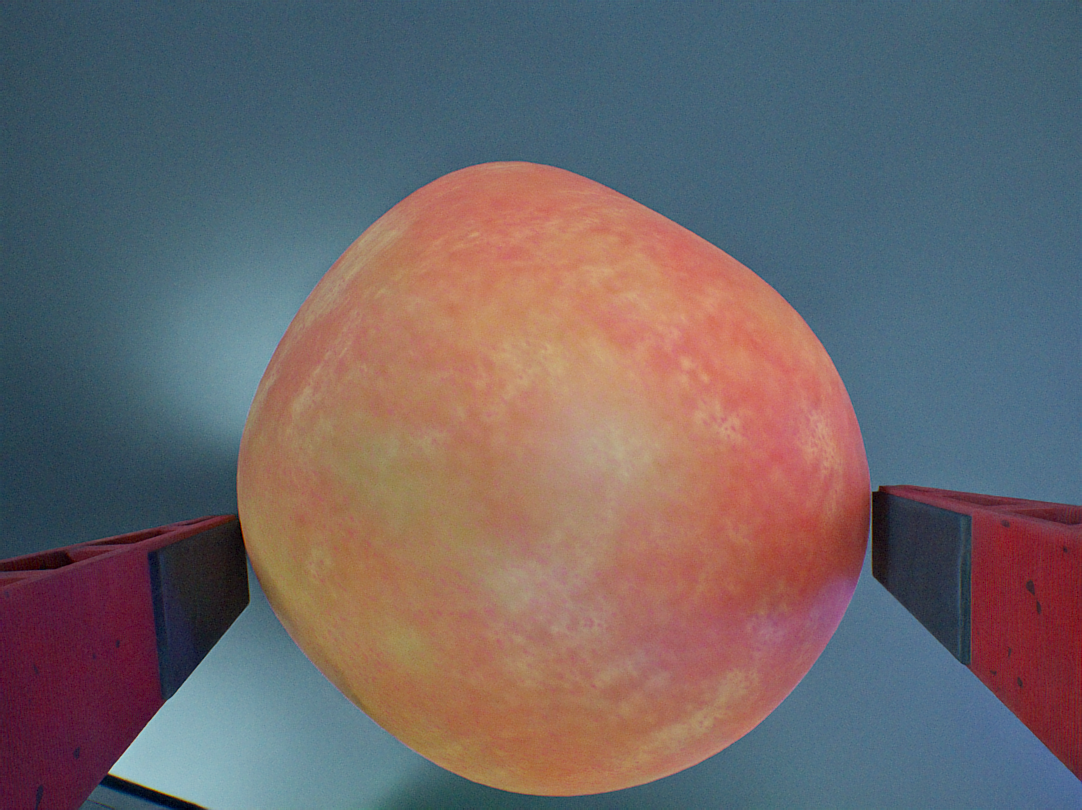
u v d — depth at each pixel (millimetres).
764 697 87
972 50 193
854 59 183
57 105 137
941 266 188
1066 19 202
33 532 133
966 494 93
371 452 79
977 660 82
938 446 186
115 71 139
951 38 192
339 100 150
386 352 80
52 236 136
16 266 134
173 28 142
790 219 177
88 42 138
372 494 79
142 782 136
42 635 65
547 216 86
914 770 181
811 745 174
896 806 179
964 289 190
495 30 159
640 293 80
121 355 138
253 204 145
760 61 176
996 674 79
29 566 78
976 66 193
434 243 86
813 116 180
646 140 168
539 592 75
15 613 62
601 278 80
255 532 91
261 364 144
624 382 76
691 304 81
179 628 86
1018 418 193
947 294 188
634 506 75
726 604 79
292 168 147
